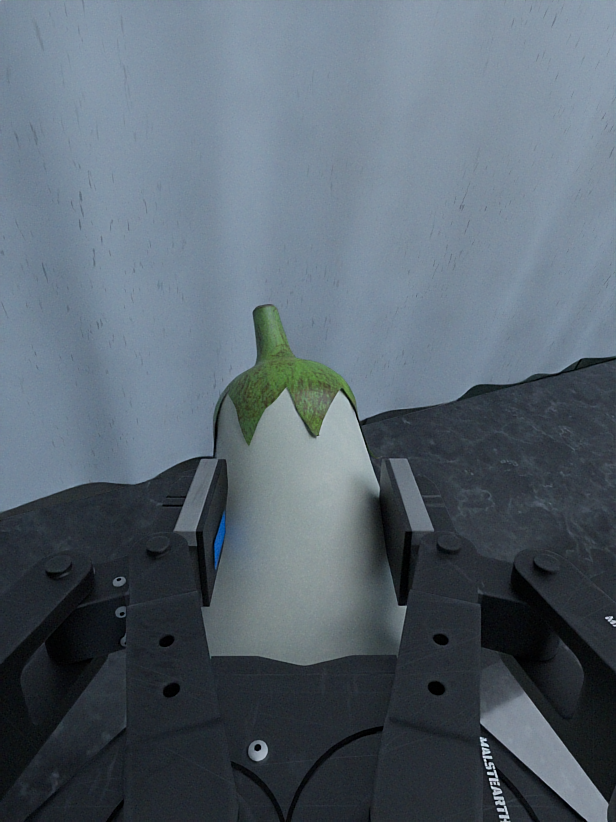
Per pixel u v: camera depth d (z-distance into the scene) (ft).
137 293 1.336
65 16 0.900
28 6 0.871
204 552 0.389
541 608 0.320
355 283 1.599
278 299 1.571
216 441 0.568
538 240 1.866
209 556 0.409
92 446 1.671
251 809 0.211
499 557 1.793
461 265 1.762
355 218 1.433
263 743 0.235
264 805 0.213
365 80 1.190
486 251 1.750
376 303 1.726
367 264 1.575
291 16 1.072
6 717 0.280
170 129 1.111
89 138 1.042
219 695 0.258
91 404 1.534
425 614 0.282
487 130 1.443
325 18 1.088
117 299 1.309
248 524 0.470
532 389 2.461
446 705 0.233
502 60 1.319
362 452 0.539
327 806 0.212
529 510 1.953
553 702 0.322
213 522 0.427
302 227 1.418
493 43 1.280
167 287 1.376
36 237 1.156
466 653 0.259
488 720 1.426
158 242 1.277
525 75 1.360
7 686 0.278
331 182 1.345
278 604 0.417
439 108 1.335
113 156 1.091
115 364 1.437
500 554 1.802
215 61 1.046
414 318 1.881
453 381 2.224
